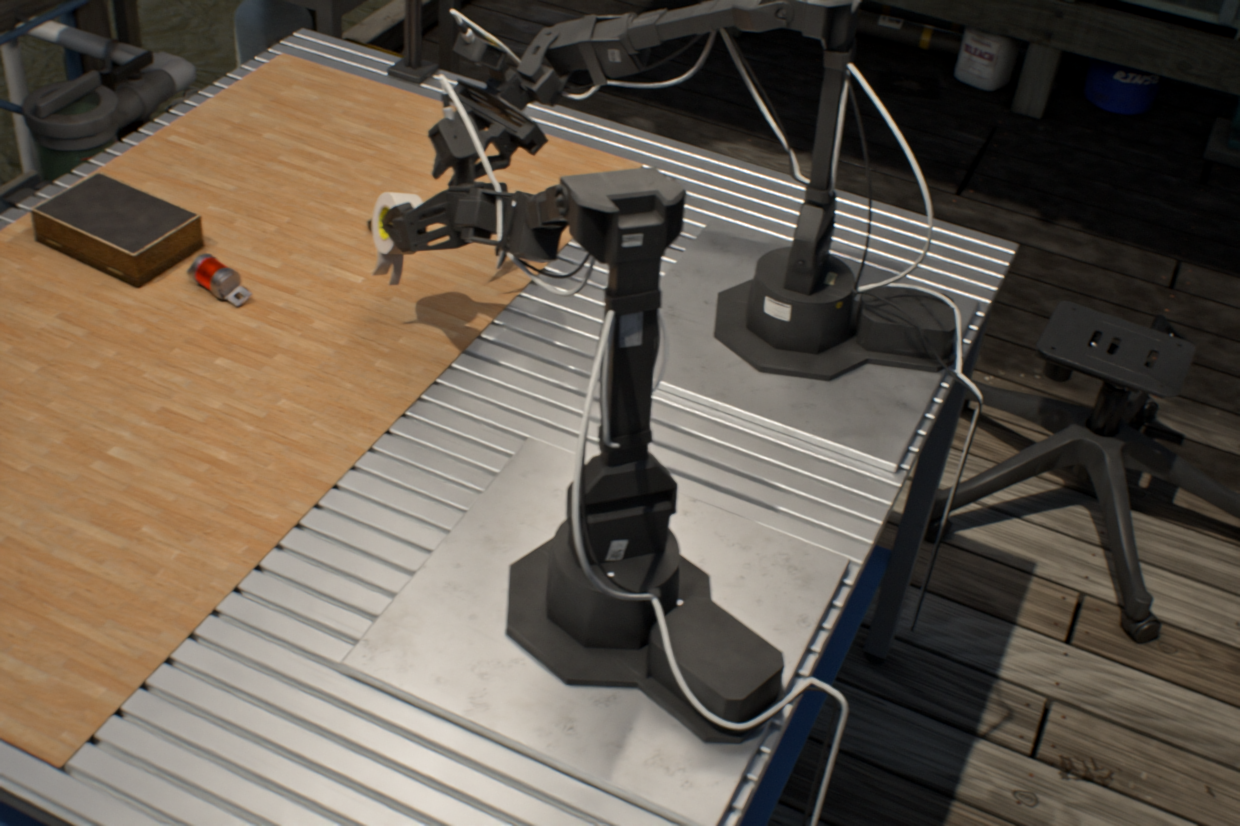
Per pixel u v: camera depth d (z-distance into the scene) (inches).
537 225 56.73
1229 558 113.96
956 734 98.39
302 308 72.56
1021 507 116.70
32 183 111.57
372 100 89.64
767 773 83.45
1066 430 112.20
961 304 76.68
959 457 120.91
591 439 66.84
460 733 53.36
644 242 48.88
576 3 184.02
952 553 111.97
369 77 92.10
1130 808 94.79
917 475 92.23
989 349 133.11
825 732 97.66
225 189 80.49
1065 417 114.25
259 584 58.24
